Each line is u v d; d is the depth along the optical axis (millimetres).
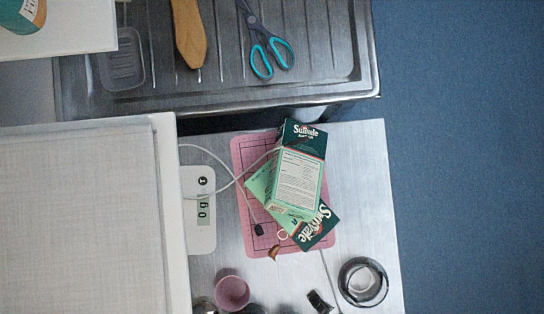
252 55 1203
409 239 2075
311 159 1124
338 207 1188
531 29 2125
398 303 1175
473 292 2062
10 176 680
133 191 679
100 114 1203
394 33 2126
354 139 1198
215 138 1199
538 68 2116
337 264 1180
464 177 2090
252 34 1205
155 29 1221
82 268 673
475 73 2115
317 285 1178
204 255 1182
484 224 2078
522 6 2131
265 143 1195
